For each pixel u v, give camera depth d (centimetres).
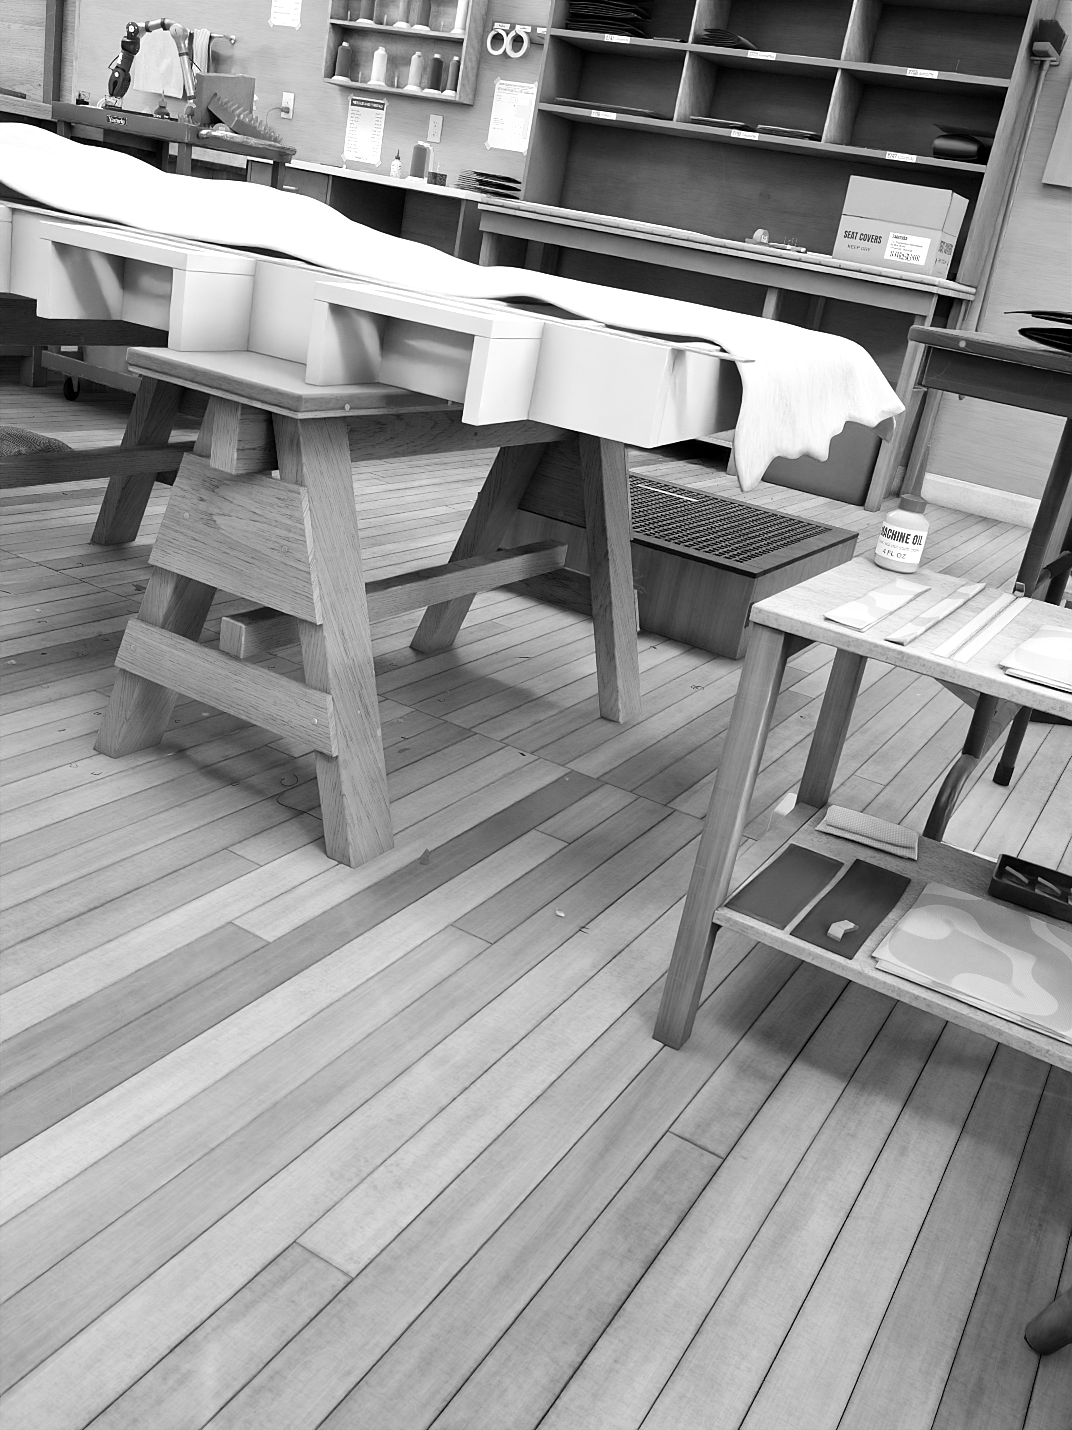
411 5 589.1
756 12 516.4
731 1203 114.1
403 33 588.5
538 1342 96.2
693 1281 104.7
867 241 458.6
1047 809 220.0
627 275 568.8
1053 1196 122.9
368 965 139.3
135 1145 108.0
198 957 135.1
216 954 136.2
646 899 164.4
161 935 137.7
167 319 165.6
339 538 154.0
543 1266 103.3
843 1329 102.7
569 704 227.2
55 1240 97.3
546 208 511.4
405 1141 114.3
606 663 221.0
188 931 139.4
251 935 140.8
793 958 156.8
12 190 192.1
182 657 162.8
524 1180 112.2
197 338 152.5
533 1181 112.3
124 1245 97.9
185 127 354.2
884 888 139.4
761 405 163.2
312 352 143.2
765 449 167.9
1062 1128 133.5
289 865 156.6
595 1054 131.3
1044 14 453.5
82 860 149.3
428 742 200.1
